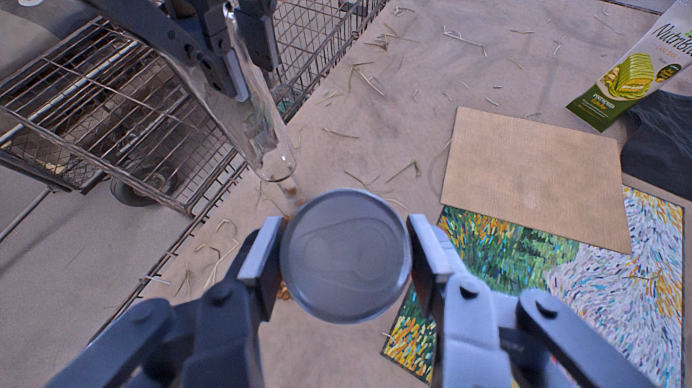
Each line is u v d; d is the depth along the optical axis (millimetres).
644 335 331
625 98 410
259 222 406
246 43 173
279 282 103
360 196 111
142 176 1156
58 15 753
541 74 538
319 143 470
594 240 382
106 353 58
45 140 899
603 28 600
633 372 54
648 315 341
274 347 332
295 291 98
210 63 140
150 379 70
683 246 379
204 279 369
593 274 364
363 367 321
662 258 372
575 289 356
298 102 532
